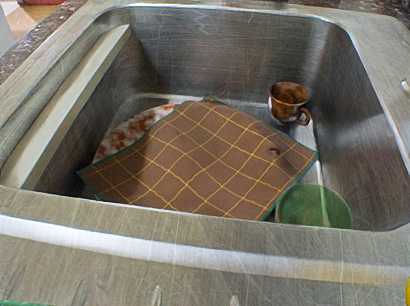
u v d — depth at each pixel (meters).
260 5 0.467
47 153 0.304
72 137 0.406
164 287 0.183
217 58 0.516
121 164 0.448
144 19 0.486
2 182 0.268
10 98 0.302
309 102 0.530
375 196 0.290
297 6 0.466
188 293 0.181
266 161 0.442
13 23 2.577
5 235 0.204
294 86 0.518
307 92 0.501
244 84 0.541
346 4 0.493
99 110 0.479
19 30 2.468
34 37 0.402
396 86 0.322
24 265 0.189
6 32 1.854
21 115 0.305
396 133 0.271
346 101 0.398
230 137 0.485
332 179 0.410
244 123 0.493
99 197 0.396
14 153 0.293
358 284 0.183
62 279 0.184
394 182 0.260
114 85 0.526
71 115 0.345
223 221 0.208
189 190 0.415
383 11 0.480
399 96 0.309
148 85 0.568
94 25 0.440
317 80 0.500
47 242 0.201
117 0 0.482
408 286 0.144
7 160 0.287
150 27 0.494
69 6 0.477
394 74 0.339
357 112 0.360
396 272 0.182
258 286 0.184
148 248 0.196
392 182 0.263
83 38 0.414
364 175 0.320
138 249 0.197
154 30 0.496
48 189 0.358
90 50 0.432
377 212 0.281
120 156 0.457
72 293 0.179
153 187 0.424
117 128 0.487
